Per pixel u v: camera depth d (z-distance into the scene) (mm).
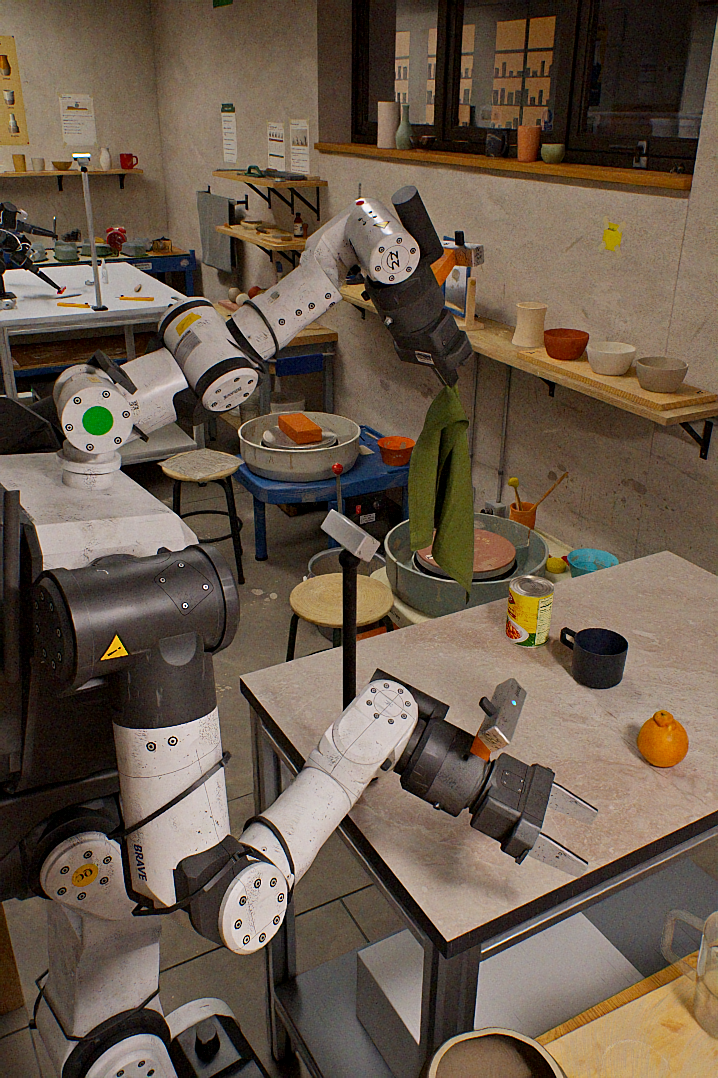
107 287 4541
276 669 1519
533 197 2985
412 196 1116
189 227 5979
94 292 4423
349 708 972
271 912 826
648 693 1467
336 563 3418
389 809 1223
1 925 1860
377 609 2579
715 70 2295
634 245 2644
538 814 967
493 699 976
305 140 4307
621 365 2547
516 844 953
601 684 1464
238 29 4716
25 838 1003
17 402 1083
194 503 4417
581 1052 998
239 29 4705
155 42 5850
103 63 5800
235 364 1115
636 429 2784
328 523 1144
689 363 2553
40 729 893
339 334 4397
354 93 4164
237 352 1130
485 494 3571
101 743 949
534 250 3032
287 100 4389
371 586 2700
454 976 1084
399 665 1533
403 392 3972
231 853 799
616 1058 993
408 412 3968
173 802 766
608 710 1425
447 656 1559
